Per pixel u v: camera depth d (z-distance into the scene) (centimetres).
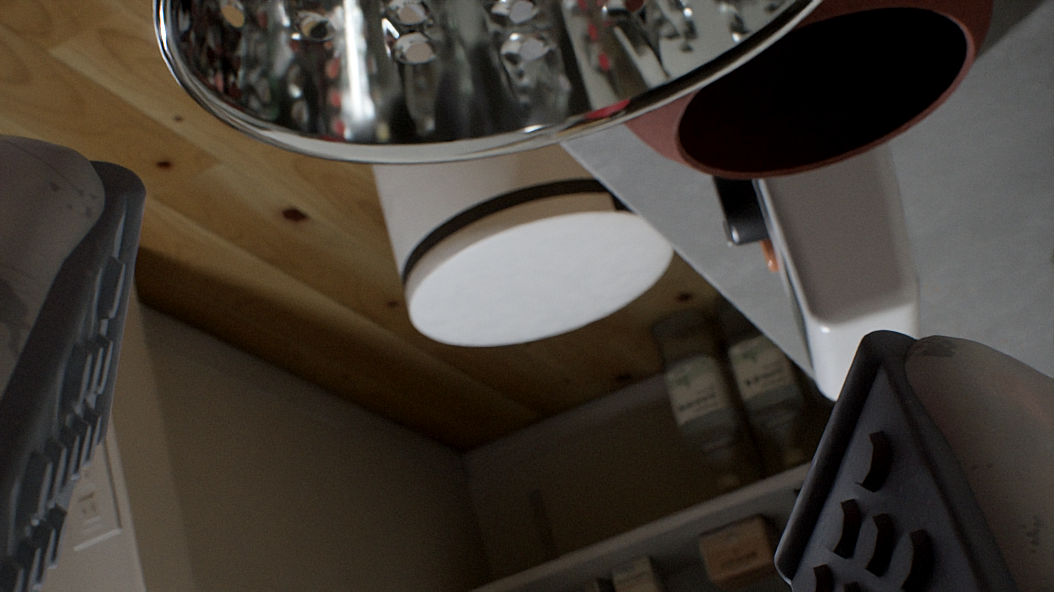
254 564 255.1
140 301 250.5
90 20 187.3
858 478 9.1
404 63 29.3
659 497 327.0
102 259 8.1
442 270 165.6
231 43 26.7
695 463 325.7
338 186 235.3
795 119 43.2
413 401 312.4
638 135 39.8
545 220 162.1
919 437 8.6
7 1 180.2
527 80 29.7
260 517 262.0
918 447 8.6
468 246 163.3
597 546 297.1
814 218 50.3
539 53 47.3
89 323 8.0
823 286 49.7
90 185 8.4
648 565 303.3
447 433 331.4
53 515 8.0
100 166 8.7
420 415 319.5
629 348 315.8
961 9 36.8
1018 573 7.7
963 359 9.1
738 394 325.3
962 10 36.9
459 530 330.4
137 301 231.8
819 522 9.7
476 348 297.9
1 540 6.5
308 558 271.2
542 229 162.8
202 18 25.8
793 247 50.3
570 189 163.6
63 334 7.4
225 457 258.9
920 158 59.5
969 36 37.7
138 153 214.5
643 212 58.0
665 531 293.6
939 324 75.3
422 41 29.5
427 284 167.5
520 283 170.6
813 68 44.2
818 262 49.9
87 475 215.1
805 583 9.5
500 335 181.2
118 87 200.3
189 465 248.5
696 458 325.8
